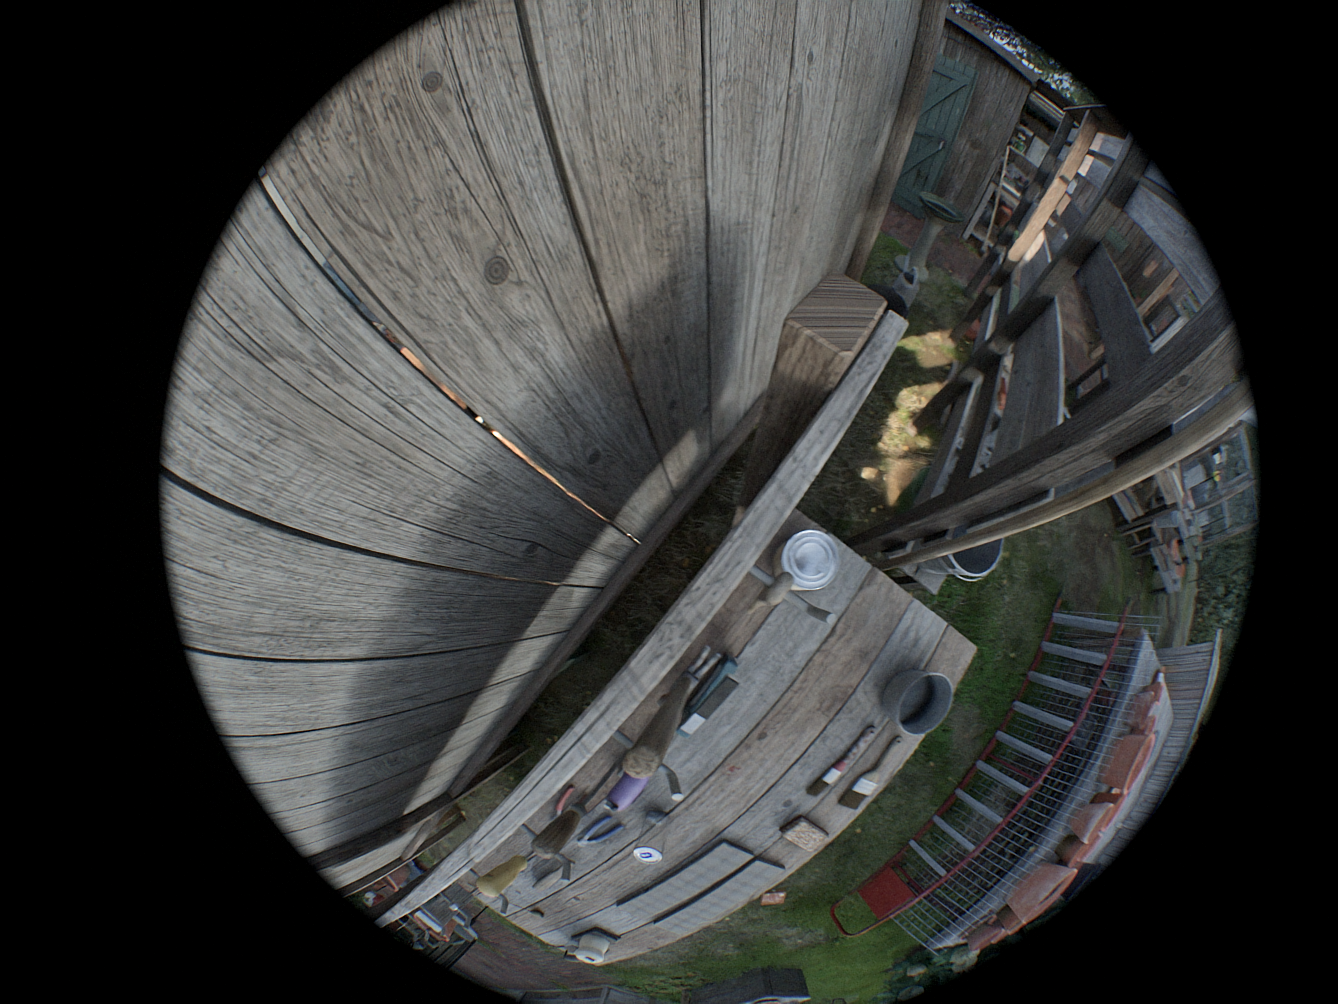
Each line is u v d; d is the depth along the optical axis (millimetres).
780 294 620
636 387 433
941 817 1027
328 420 117
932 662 656
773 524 189
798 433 287
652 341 391
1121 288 258
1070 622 1190
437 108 52
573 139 134
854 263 867
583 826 537
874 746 602
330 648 161
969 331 1894
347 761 182
